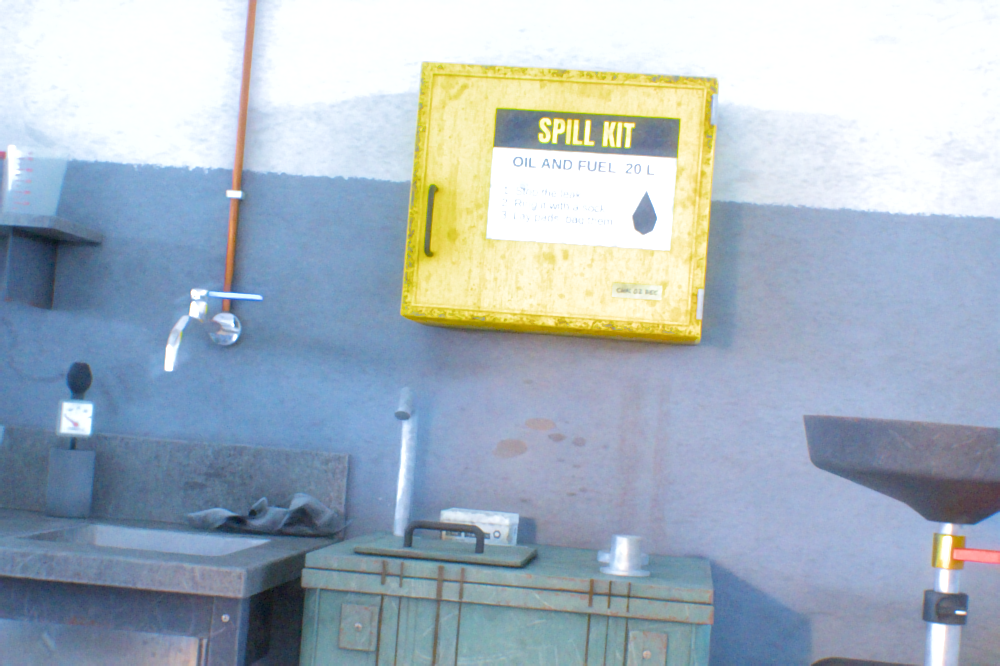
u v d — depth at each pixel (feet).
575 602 7.166
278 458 9.135
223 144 9.317
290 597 9.150
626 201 8.328
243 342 9.249
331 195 9.233
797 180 8.949
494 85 8.434
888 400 8.840
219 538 8.700
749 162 8.983
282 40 9.308
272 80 9.303
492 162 8.414
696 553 8.914
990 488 6.663
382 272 9.180
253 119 9.304
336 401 9.174
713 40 9.037
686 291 8.275
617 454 8.987
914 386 8.828
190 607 7.251
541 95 8.404
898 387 8.837
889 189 8.892
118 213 9.366
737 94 9.008
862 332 8.872
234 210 9.220
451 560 7.398
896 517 8.806
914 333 8.841
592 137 8.363
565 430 9.025
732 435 8.923
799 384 8.896
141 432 9.290
